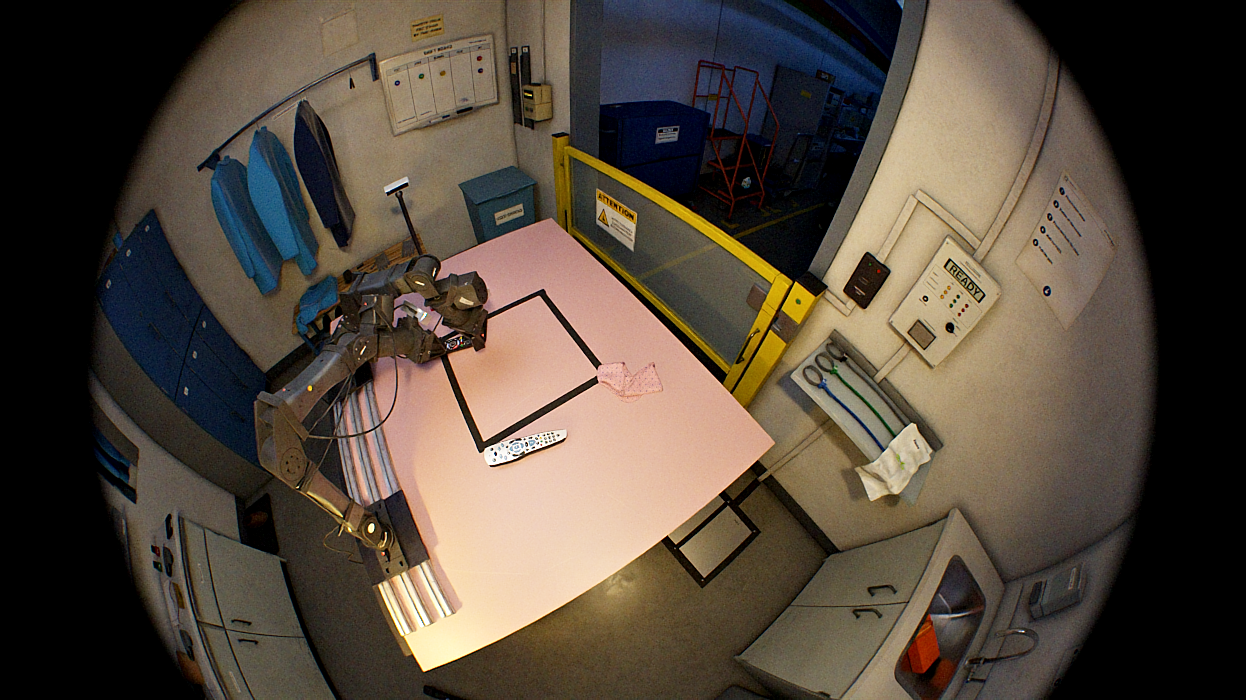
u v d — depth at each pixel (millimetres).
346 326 647
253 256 865
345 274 1671
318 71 717
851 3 1900
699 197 3215
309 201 1244
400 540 604
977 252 405
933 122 348
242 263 813
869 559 919
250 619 463
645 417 875
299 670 532
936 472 704
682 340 1494
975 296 430
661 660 1074
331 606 969
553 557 662
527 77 1387
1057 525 252
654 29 1722
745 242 2770
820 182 4106
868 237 653
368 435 778
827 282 828
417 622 525
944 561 533
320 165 879
